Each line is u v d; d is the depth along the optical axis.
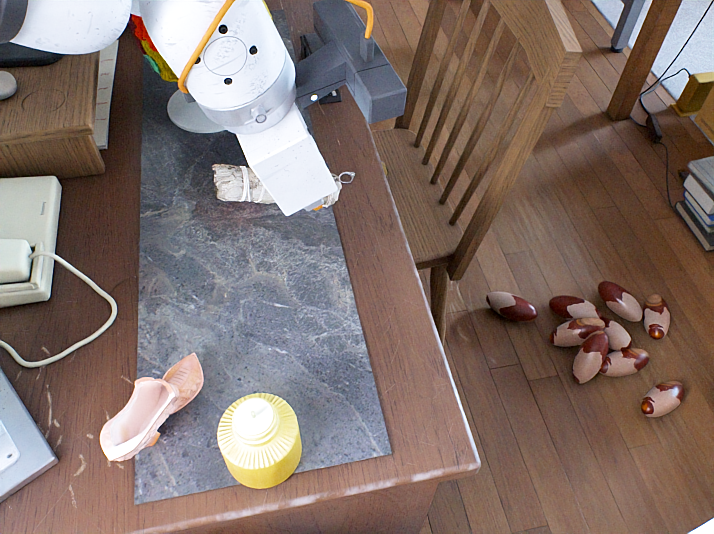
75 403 0.646
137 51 1.050
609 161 2.004
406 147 1.340
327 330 0.705
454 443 0.629
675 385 1.435
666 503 1.323
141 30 0.787
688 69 2.331
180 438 0.621
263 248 0.779
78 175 0.854
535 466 1.368
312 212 0.820
